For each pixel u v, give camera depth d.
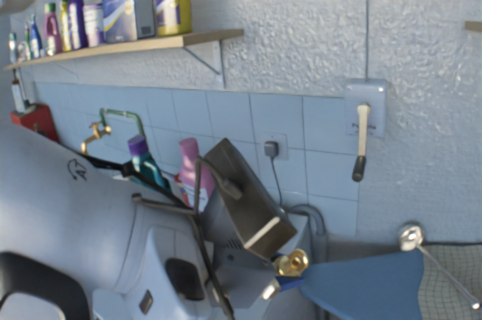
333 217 0.738
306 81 0.626
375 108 0.541
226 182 0.161
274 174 0.710
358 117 0.556
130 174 0.168
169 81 0.739
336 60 0.592
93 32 0.578
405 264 0.611
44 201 0.085
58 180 0.098
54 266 0.080
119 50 0.473
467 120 0.558
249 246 0.139
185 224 0.161
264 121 0.687
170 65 0.719
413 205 0.665
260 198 0.163
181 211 0.160
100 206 0.117
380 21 0.541
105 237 0.110
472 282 0.517
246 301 0.190
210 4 0.623
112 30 0.544
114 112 0.845
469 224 0.642
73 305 0.077
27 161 0.084
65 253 0.087
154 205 0.147
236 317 0.408
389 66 0.567
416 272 0.581
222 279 0.167
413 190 0.650
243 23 0.618
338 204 0.717
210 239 0.179
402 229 0.655
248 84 0.669
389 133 0.616
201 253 0.153
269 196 0.182
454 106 0.557
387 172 0.651
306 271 0.605
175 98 0.748
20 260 0.062
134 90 0.794
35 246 0.073
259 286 0.193
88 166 0.129
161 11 0.499
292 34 0.598
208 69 0.687
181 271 0.126
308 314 0.784
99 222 0.111
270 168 0.734
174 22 0.504
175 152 0.828
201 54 0.677
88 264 0.098
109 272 0.106
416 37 0.532
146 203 0.144
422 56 0.541
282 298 0.527
